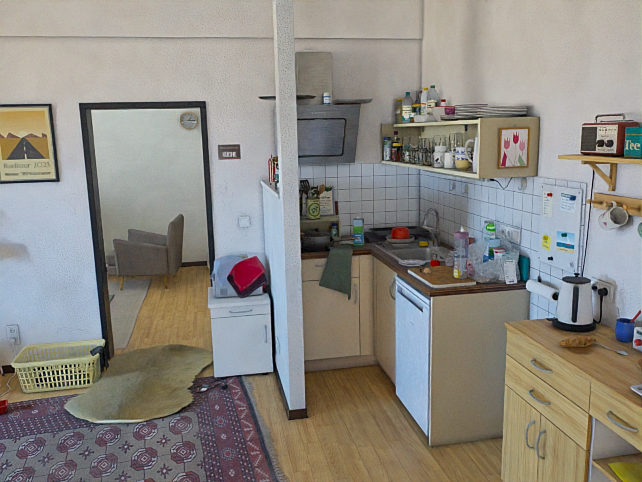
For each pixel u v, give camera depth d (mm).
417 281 3239
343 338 4245
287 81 3215
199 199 7689
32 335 4390
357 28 4414
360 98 4148
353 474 2993
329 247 4123
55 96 4122
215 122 4367
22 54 4033
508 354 2647
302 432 3424
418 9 4478
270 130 4456
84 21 4043
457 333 3137
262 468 3057
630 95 2360
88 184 4261
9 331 4341
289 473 3015
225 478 2975
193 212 7704
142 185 7516
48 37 4045
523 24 3109
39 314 4372
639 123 2320
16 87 4063
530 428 2496
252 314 4136
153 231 7648
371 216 4731
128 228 7580
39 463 3153
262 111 4419
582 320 2490
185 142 7522
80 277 4381
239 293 4213
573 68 2712
